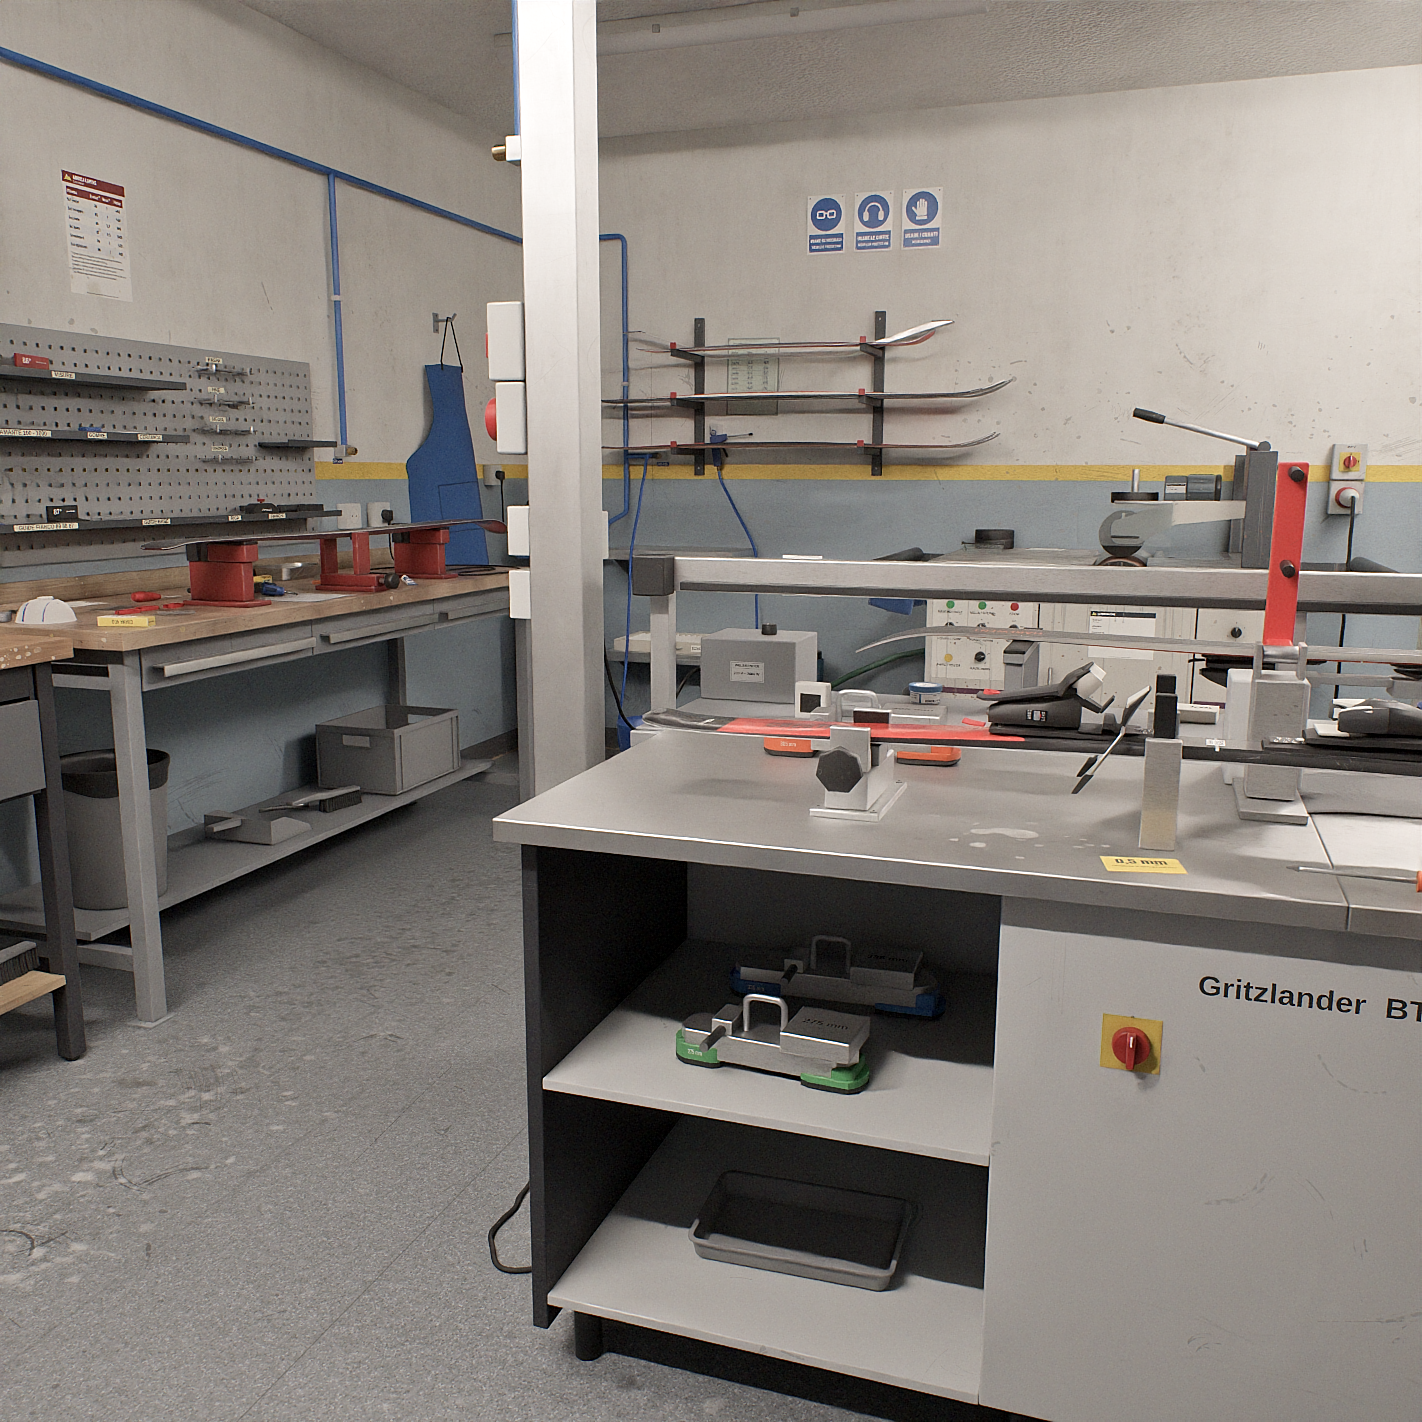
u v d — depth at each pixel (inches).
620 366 215.08
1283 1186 55.51
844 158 197.41
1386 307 177.05
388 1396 68.16
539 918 65.70
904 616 206.48
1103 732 61.71
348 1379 69.43
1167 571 77.94
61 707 131.30
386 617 144.19
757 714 95.47
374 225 177.19
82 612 119.66
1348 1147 54.33
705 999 77.34
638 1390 68.65
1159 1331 58.46
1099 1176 58.14
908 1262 72.39
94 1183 88.47
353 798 158.24
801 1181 78.11
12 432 116.76
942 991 78.62
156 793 121.43
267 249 156.67
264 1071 105.05
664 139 206.09
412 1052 108.56
